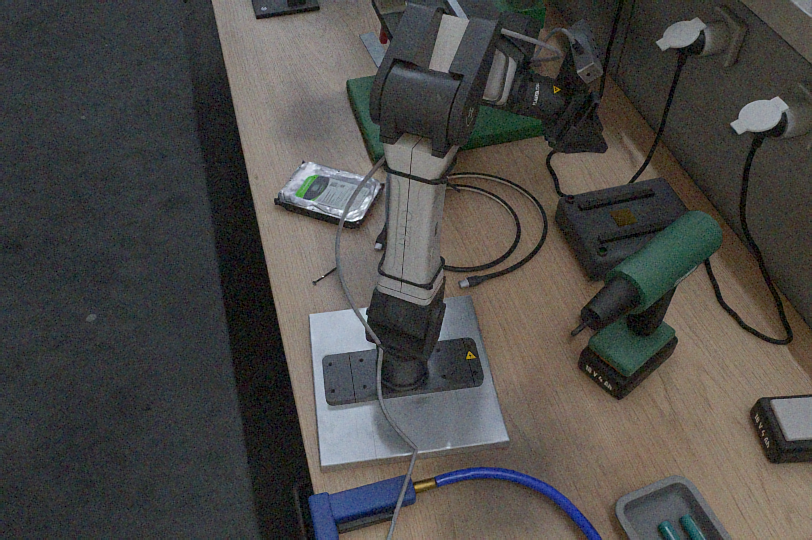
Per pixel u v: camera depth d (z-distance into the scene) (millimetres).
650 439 899
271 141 1275
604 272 1043
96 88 2867
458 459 883
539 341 995
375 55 1438
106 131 2693
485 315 1025
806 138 923
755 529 825
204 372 2008
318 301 1043
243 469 1822
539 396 939
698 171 1189
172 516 1745
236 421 1909
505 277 1070
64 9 3254
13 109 2783
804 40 861
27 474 1817
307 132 1290
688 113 1183
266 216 1155
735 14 1026
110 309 2153
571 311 1028
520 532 825
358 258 1096
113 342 2076
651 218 1076
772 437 862
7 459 1844
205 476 1810
